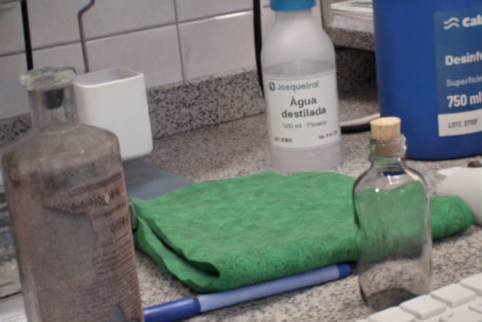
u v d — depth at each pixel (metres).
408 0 0.763
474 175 0.662
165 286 0.611
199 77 0.969
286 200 0.690
